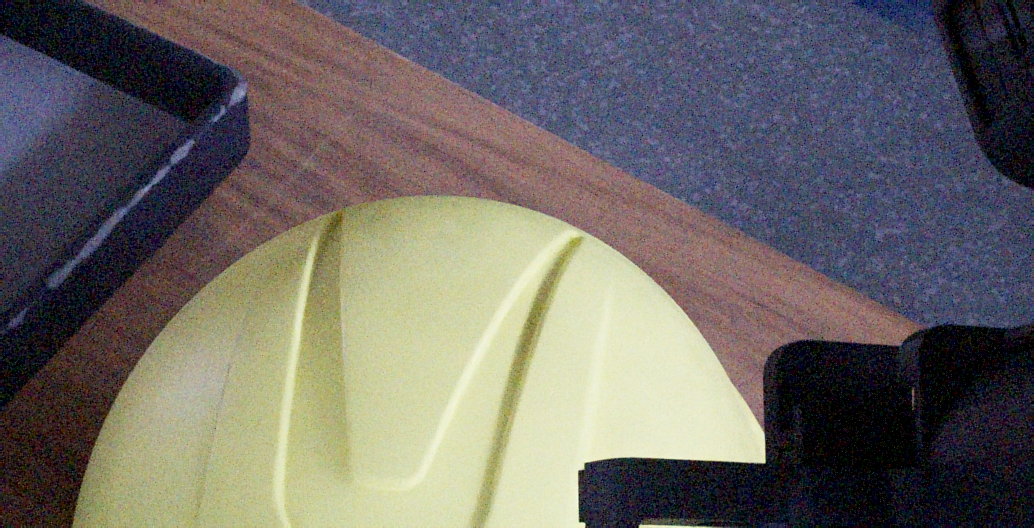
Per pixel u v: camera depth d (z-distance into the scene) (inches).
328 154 37.96
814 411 18.62
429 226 28.22
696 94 88.04
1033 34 18.09
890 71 88.96
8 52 38.80
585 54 89.22
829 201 84.87
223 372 27.17
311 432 26.18
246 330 27.10
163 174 35.78
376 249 27.78
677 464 17.80
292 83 38.91
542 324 26.97
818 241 83.70
